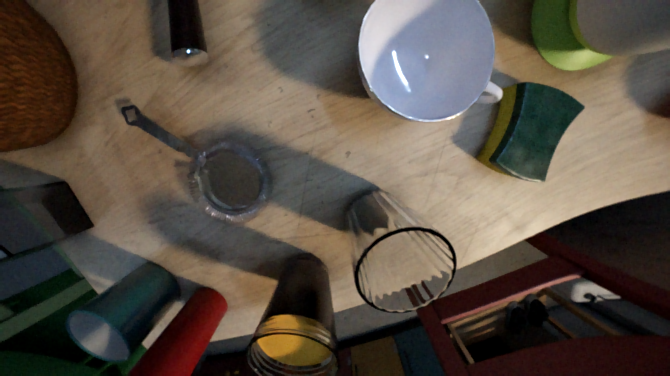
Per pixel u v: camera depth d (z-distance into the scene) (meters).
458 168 0.190
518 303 0.995
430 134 0.183
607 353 0.214
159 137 0.185
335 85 0.177
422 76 0.163
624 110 0.161
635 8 0.104
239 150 0.194
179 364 0.159
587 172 0.180
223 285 0.249
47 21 0.171
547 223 0.199
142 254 0.246
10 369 0.329
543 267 0.324
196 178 0.191
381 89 0.166
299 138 0.192
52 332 0.398
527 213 0.197
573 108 0.141
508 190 0.192
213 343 1.356
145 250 0.244
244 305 0.256
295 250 0.227
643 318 0.879
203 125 0.194
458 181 0.194
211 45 0.172
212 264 0.241
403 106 0.162
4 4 0.143
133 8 0.163
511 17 0.147
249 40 0.170
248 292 0.249
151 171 0.212
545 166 0.157
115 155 0.209
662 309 0.236
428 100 0.158
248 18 0.164
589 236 0.457
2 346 0.368
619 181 0.180
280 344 0.147
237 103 0.186
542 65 0.156
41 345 0.377
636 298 0.249
